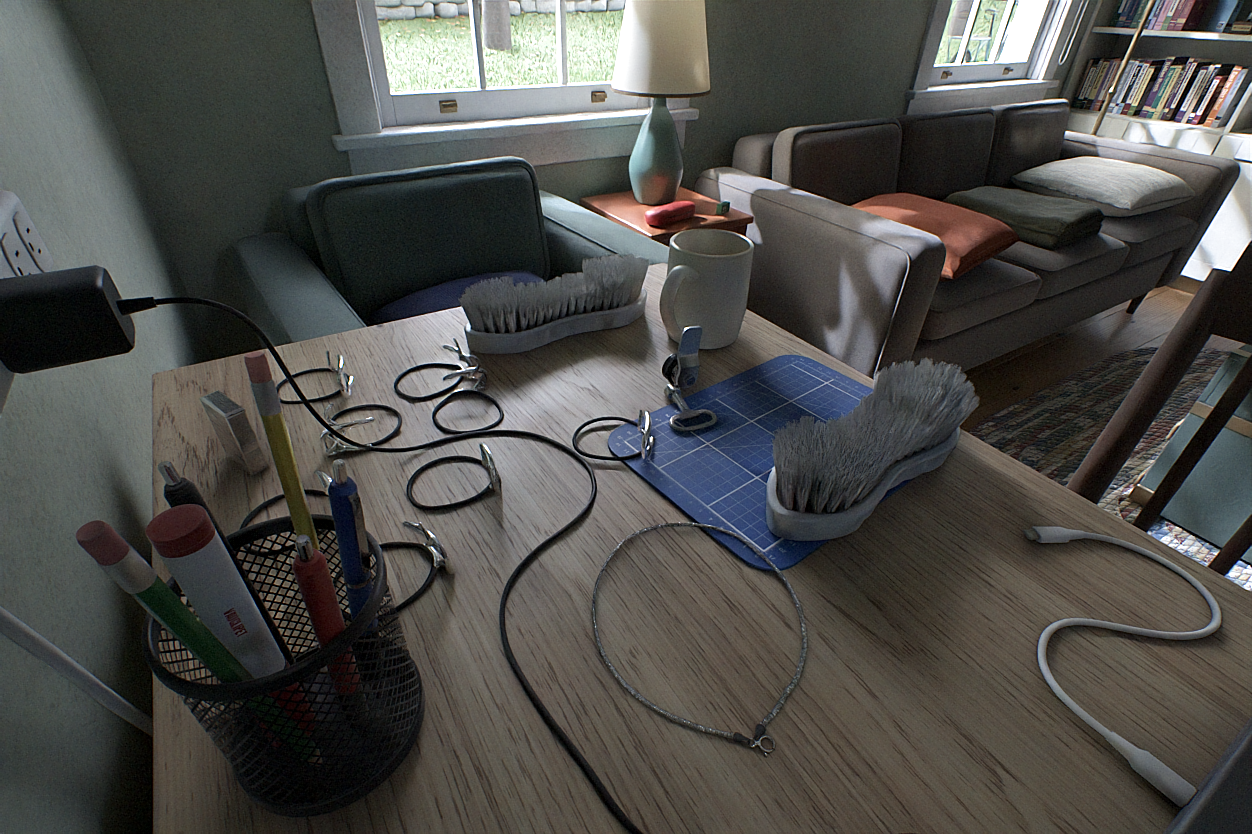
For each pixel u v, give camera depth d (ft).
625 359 1.872
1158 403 1.854
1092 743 0.936
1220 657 1.065
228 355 4.884
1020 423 5.936
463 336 1.969
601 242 4.287
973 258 5.057
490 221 4.318
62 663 0.895
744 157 5.981
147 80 3.809
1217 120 8.054
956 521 1.327
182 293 4.228
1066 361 7.018
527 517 1.305
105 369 1.839
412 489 1.369
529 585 1.157
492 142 5.079
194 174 4.175
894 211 5.301
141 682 1.309
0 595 0.917
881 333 4.712
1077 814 0.854
